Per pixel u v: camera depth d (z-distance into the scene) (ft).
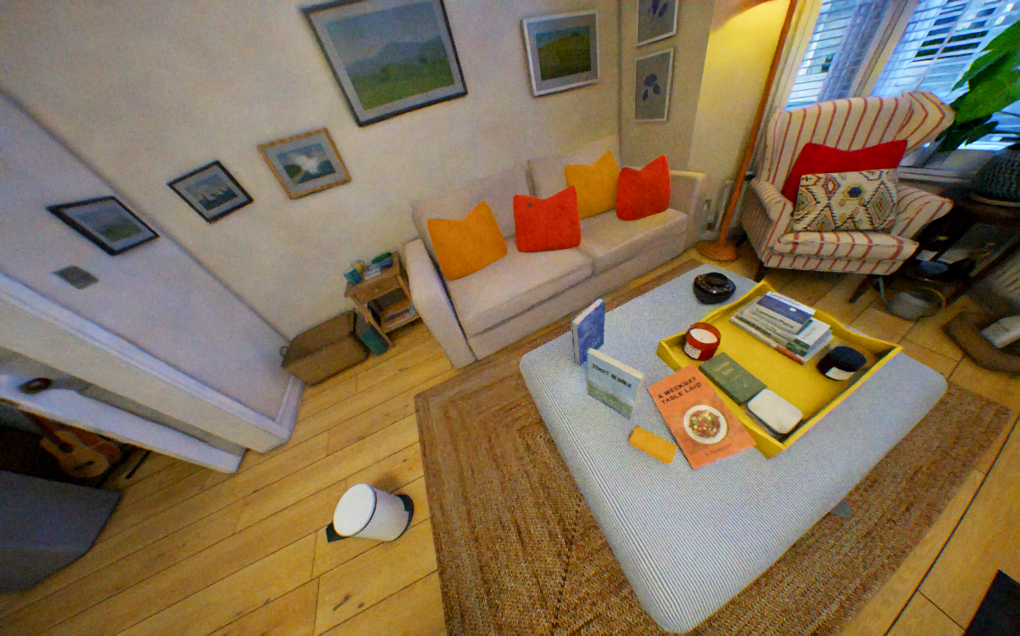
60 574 3.437
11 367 2.413
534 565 2.647
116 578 3.257
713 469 1.789
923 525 2.054
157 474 4.688
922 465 2.365
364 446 4.298
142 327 3.144
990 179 2.749
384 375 5.551
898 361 1.959
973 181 2.939
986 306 3.387
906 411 1.689
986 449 2.297
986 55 2.657
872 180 3.245
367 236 5.701
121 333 2.885
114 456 4.674
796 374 2.107
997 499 2.028
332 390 5.537
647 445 1.921
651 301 3.303
